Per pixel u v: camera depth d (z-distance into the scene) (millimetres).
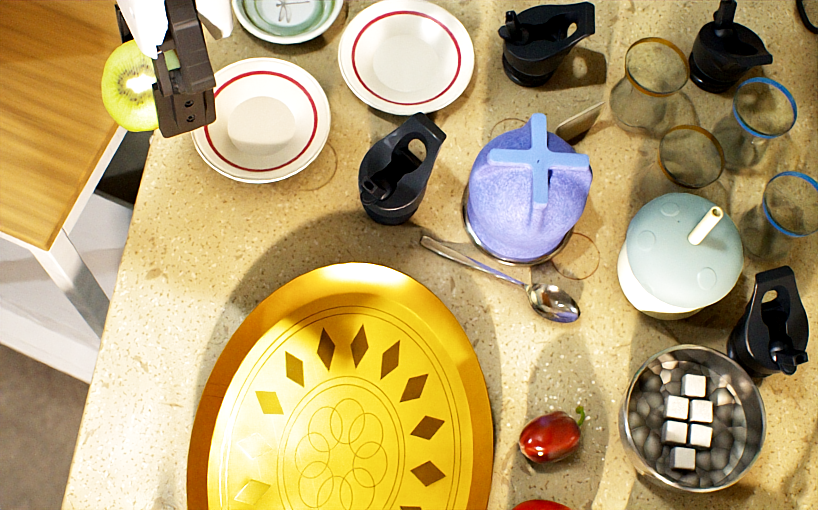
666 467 735
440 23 871
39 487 1604
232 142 832
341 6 863
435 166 839
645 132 859
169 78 507
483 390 755
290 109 845
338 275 786
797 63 893
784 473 761
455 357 775
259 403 758
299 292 782
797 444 770
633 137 857
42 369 1673
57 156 880
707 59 836
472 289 802
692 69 872
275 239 809
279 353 773
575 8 815
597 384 780
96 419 752
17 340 1552
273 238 810
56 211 861
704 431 732
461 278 805
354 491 739
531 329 793
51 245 865
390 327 784
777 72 888
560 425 734
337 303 789
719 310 806
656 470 734
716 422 748
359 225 817
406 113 833
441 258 810
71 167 876
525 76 853
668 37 895
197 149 814
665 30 897
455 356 775
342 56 851
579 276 810
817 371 792
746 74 886
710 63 836
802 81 887
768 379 787
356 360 773
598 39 890
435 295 778
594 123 850
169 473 741
